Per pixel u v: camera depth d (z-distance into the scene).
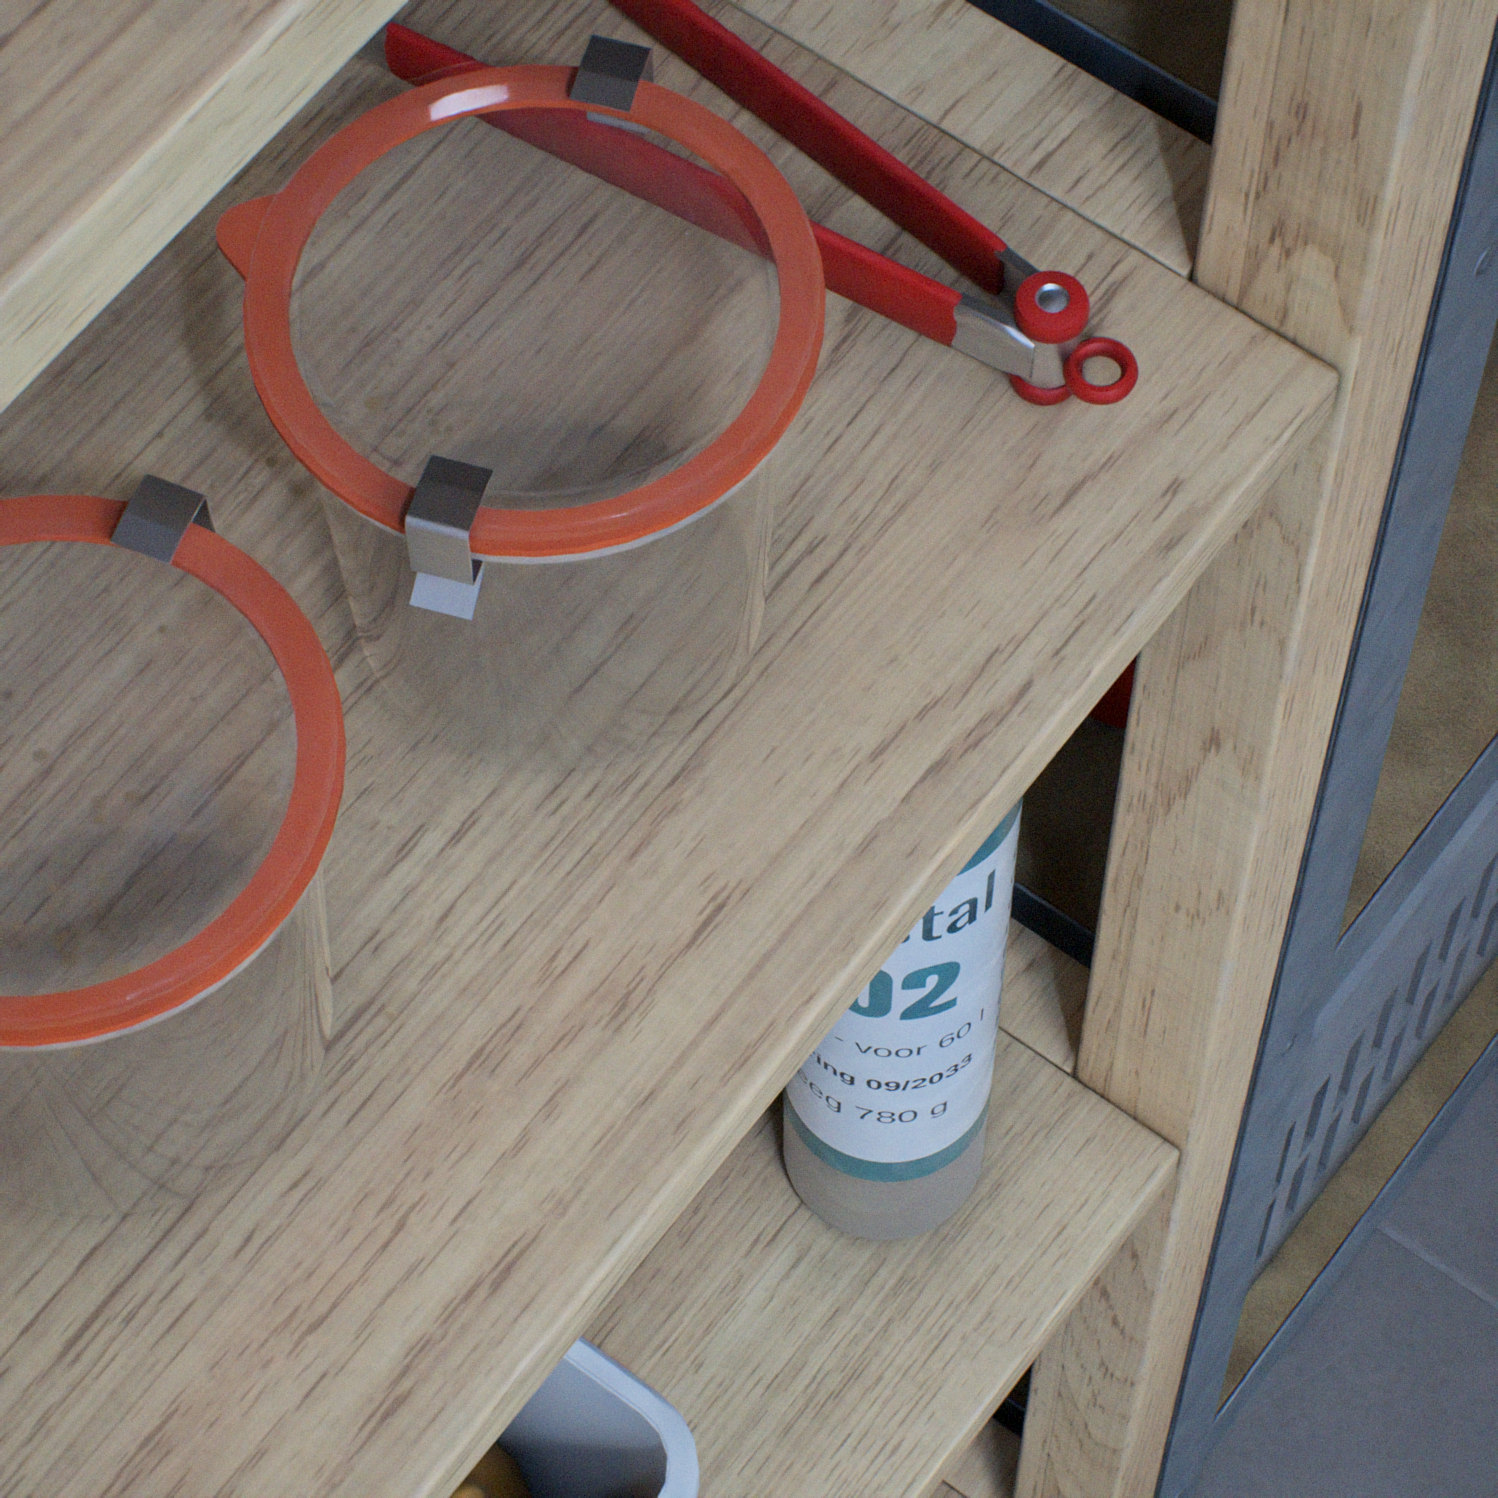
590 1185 0.849
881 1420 1.264
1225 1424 1.730
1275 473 0.938
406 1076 0.860
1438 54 0.848
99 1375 0.831
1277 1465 1.830
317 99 0.974
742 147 0.835
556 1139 0.853
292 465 0.928
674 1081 0.859
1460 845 1.558
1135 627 0.910
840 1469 1.257
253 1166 0.851
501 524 0.795
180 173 0.461
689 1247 1.291
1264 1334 1.720
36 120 0.455
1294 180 0.899
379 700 0.901
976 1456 1.697
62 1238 0.844
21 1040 0.746
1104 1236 1.291
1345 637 1.078
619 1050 0.862
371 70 0.978
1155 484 0.925
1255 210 0.916
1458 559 1.402
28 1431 0.825
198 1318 0.836
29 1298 0.838
